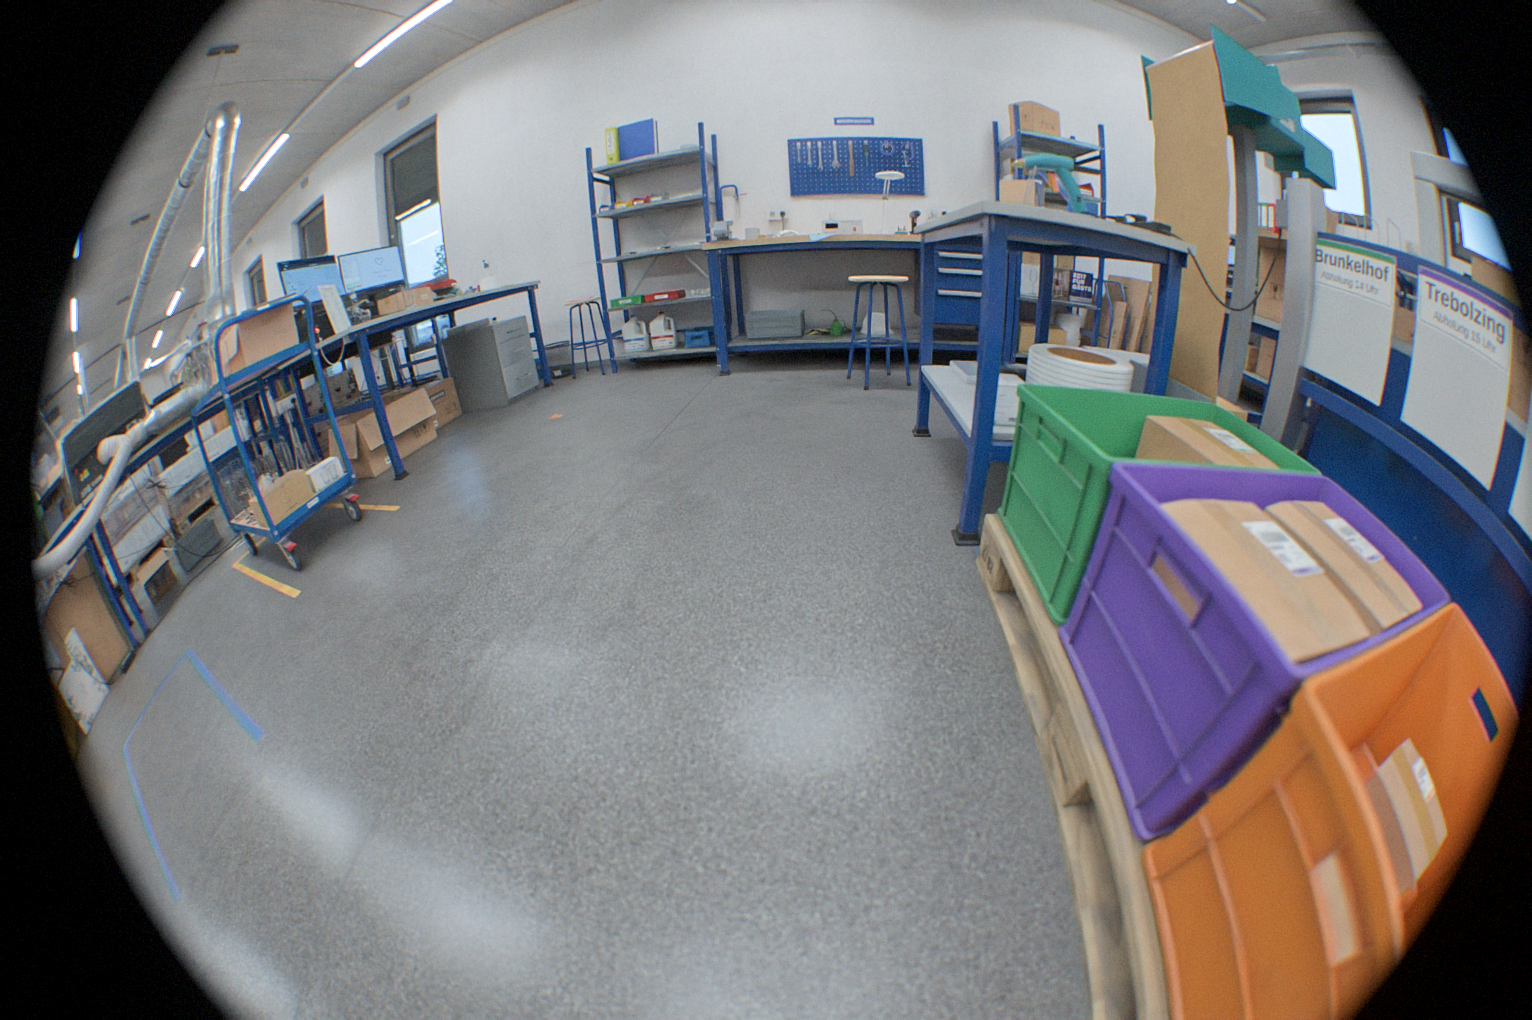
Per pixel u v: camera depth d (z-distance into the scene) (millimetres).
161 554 880
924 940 413
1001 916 421
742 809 614
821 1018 329
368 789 538
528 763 664
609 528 1359
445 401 2709
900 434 1902
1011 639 857
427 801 555
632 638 951
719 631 966
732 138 2752
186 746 357
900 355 3345
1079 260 2911
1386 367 368
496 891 446
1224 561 385
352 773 556
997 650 860
